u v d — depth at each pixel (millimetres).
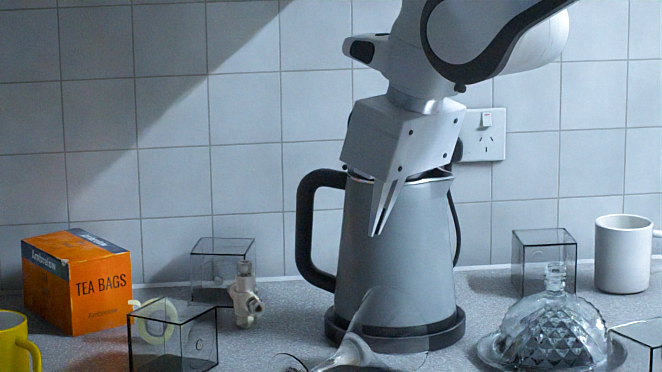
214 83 2111
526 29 1435
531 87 2175
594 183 2224
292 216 2173
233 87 2116
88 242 2033
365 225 1887
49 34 2063
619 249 2084
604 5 2161
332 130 2150
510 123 2184
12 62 2065
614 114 2203
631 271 2090
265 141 2141
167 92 2105
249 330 1987
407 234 1878
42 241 2041
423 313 1897
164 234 2153
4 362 1719
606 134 2208
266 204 2163
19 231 2123
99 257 1966
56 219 2126
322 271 1997
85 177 2117
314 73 2127
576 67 2177
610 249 2090
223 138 2131
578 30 2165
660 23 2179
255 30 2101
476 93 2166
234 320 2026
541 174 2209
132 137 2113
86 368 1858
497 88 2169
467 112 2161
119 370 1851
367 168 1605
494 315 2030
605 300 2081
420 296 1893
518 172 2204
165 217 2147
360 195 1888
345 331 1912
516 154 2197
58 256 1971
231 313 2053
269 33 2105
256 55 2110
